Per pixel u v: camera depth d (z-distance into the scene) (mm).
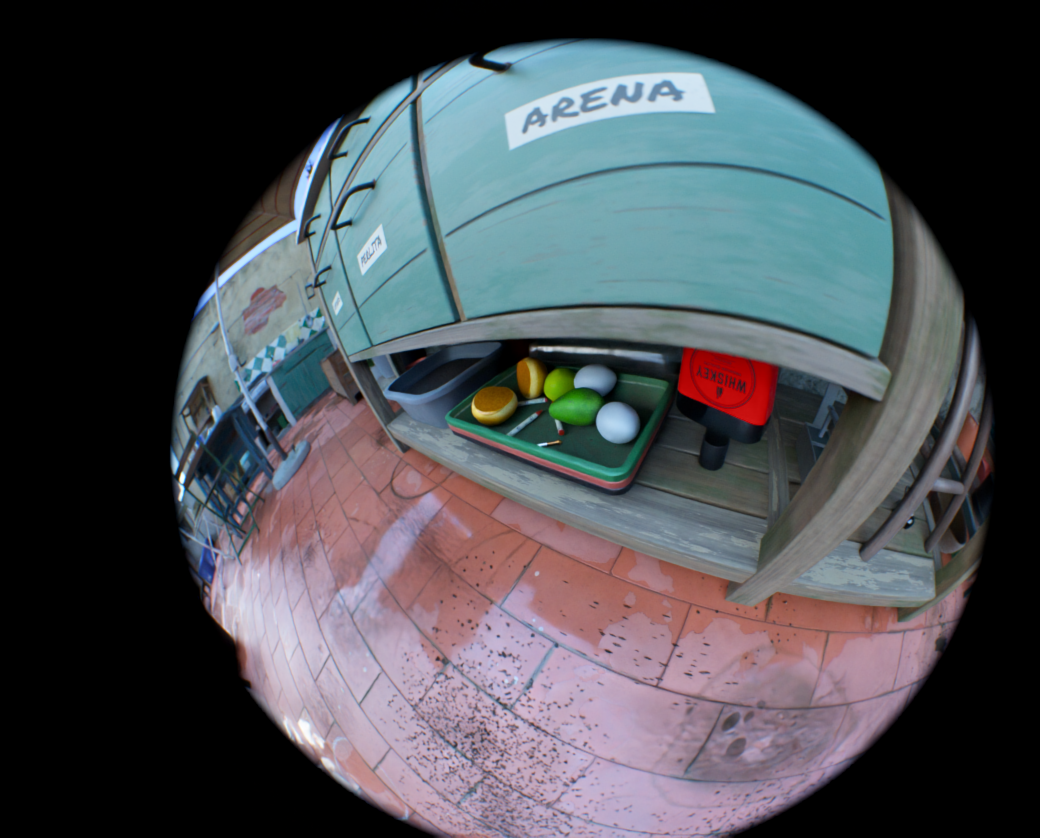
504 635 333
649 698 235
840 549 213
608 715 223
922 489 95
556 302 147
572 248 116
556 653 307
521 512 518
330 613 322
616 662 287
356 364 517
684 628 307
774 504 296
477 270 151
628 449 387
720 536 286
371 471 713
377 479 674
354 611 343
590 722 217
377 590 389
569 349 836
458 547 469
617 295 127
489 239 128
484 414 444
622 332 144
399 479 656
